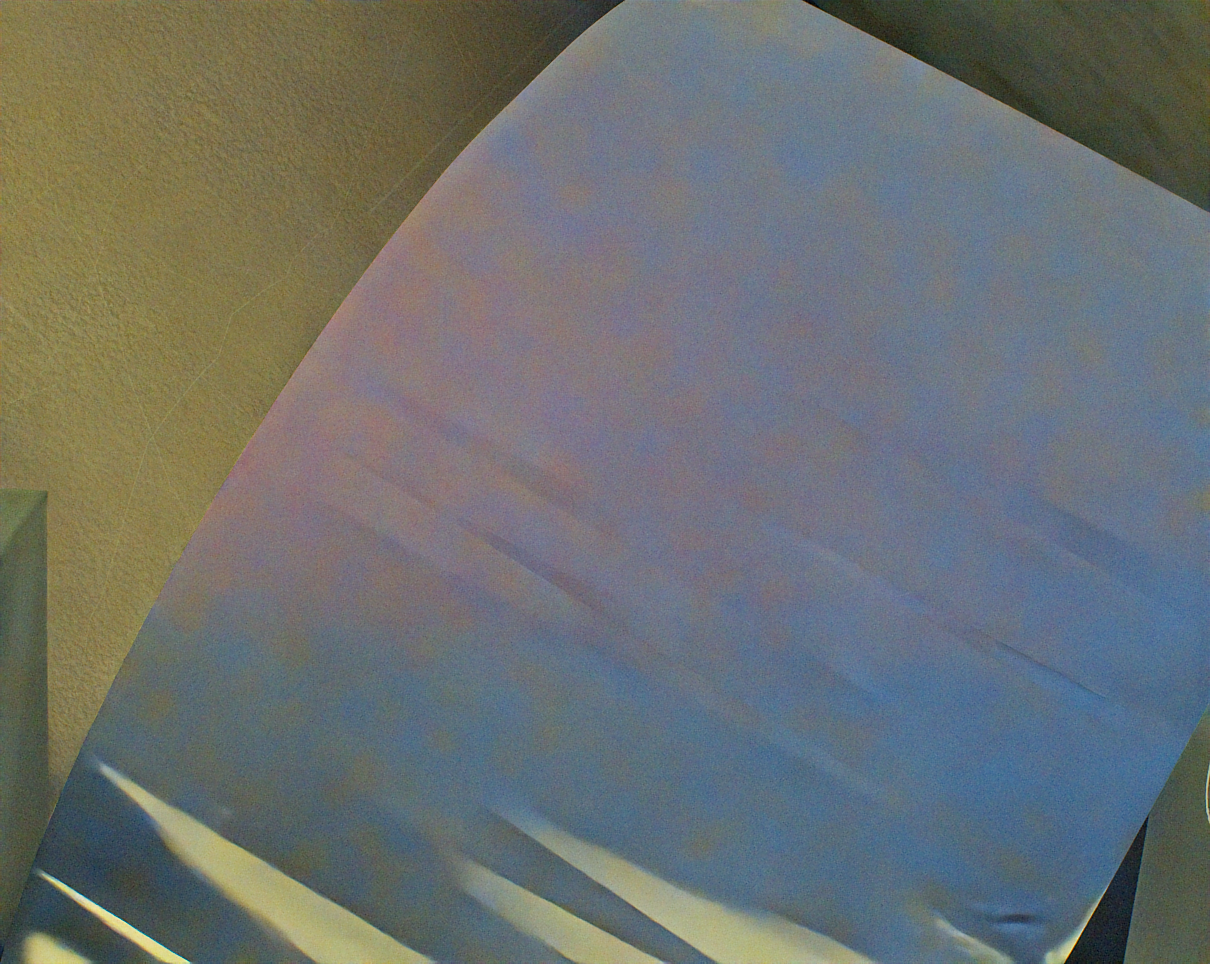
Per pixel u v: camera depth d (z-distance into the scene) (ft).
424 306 0.395
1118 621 0.378
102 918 0.394
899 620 0.377
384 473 0.387
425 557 0.383
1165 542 0.386
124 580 1.215
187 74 1.286
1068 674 0.374
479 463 0.386
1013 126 0.465
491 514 0.384
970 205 0.427
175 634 0.387
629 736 0.375
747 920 0.369
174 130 1.276
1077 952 1.452
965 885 0.365
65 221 1.237
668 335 0.396
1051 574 0.381
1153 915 0.448
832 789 0.370
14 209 1.225
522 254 0.401
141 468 1.231
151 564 1.223
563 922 0.374
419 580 0.382
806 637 0.376
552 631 0.379
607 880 0.373
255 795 0.384
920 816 0.368
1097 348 0.408
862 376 0.395
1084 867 0.365
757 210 0.413
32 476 1.202
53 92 1.247
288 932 0.384
